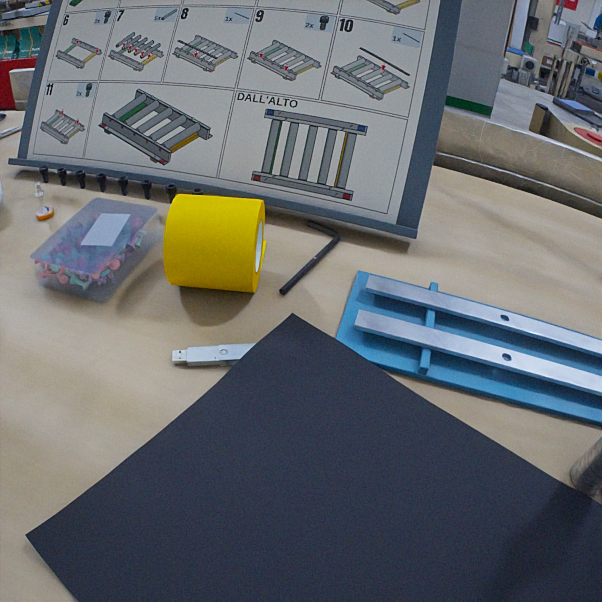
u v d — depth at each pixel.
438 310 0.317
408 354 0.296
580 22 5.311
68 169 0.437
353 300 0.330
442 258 0.384
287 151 0.396
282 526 0.215
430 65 0.349
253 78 0.387
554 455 0.249
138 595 0.183
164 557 0.198
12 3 7.212
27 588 0.177
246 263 0.294
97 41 0.411
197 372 0.282
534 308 0.346
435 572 0.199
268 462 0.240
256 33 0.376
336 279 0.354
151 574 0.191
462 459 0.246
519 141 0.509
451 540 0.211
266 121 0.394
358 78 0.366
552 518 0.212
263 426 0.256
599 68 3.695
